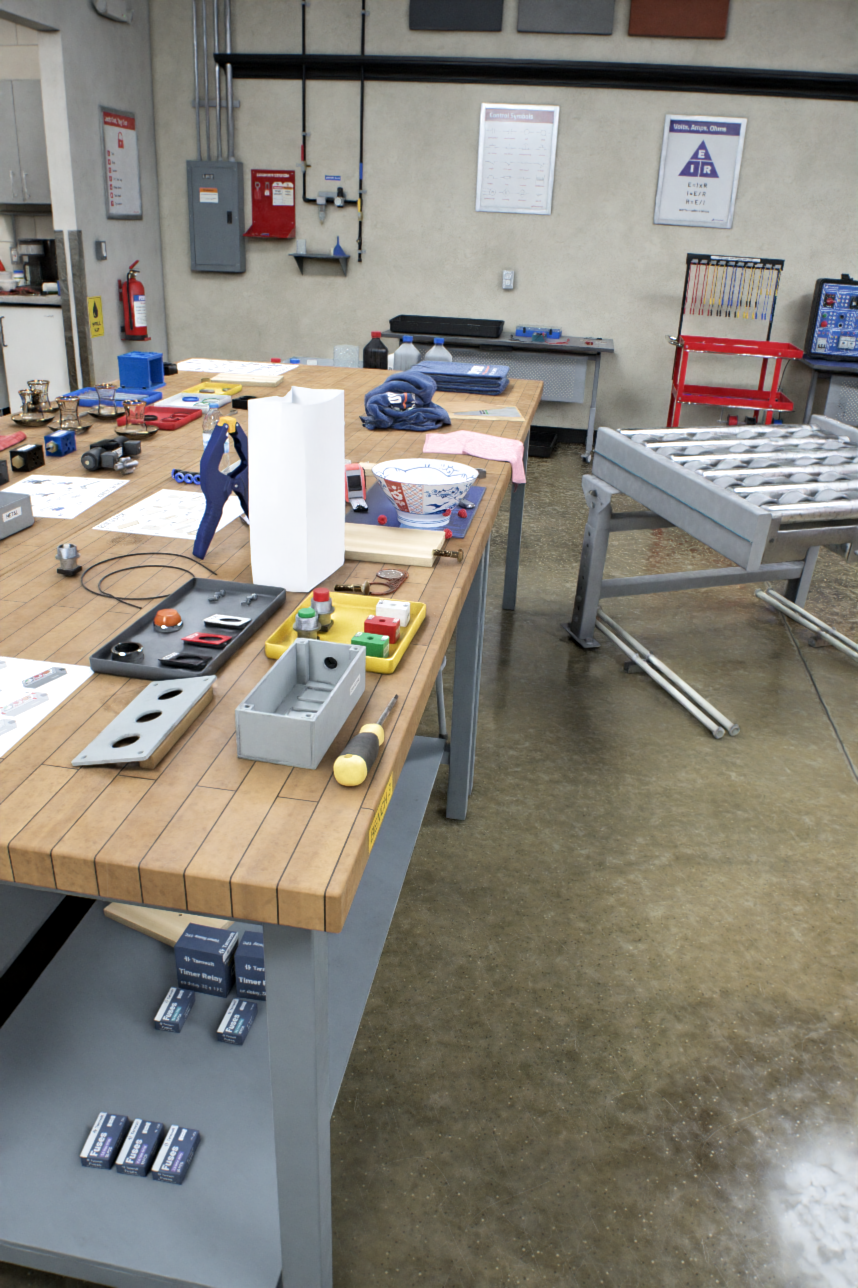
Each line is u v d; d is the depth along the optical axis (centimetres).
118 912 172.5
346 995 158.9
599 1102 165.8
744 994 191.4
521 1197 148.3
